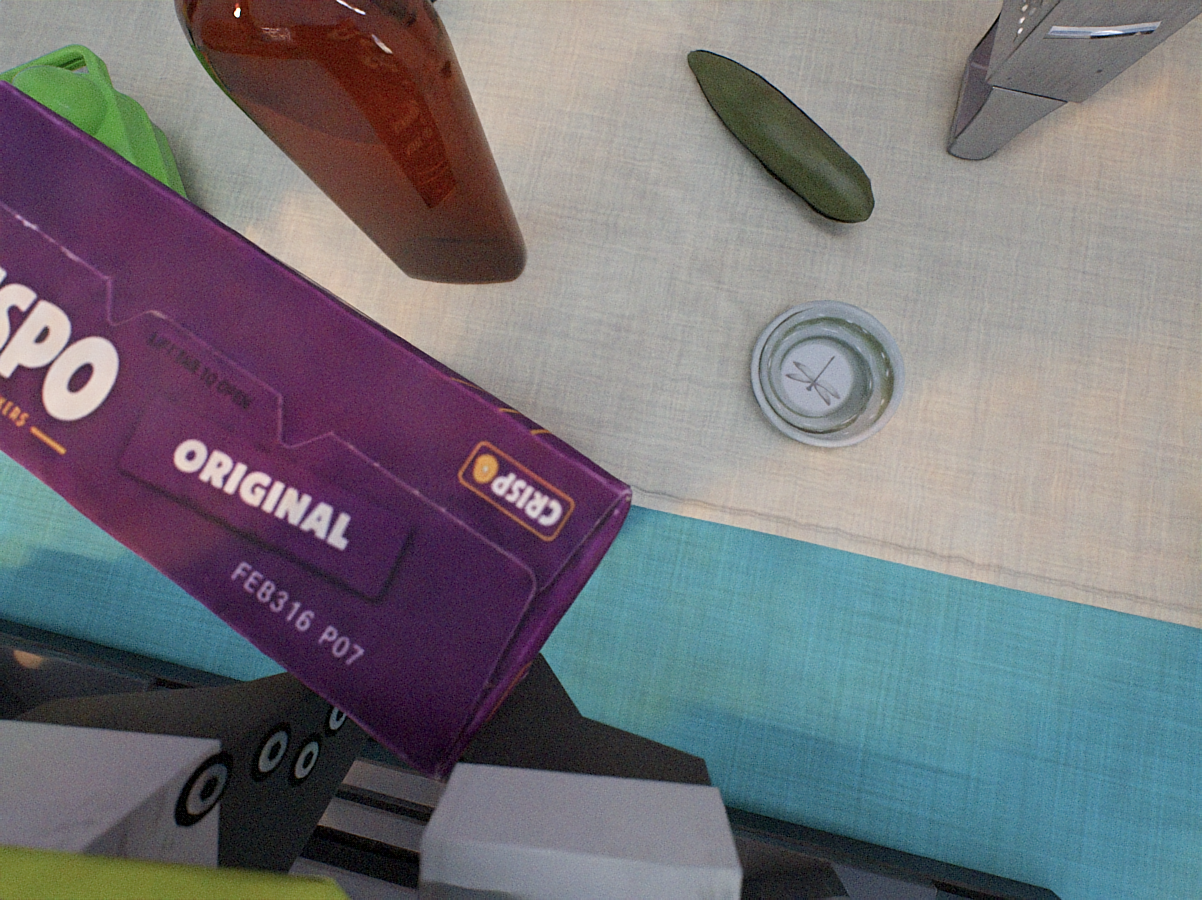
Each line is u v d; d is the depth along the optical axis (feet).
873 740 0.872
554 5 1.069
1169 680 0.864
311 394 0.258
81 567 0.966
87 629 0.951
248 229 1.034
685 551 0.924
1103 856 0.836
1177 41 1.001
